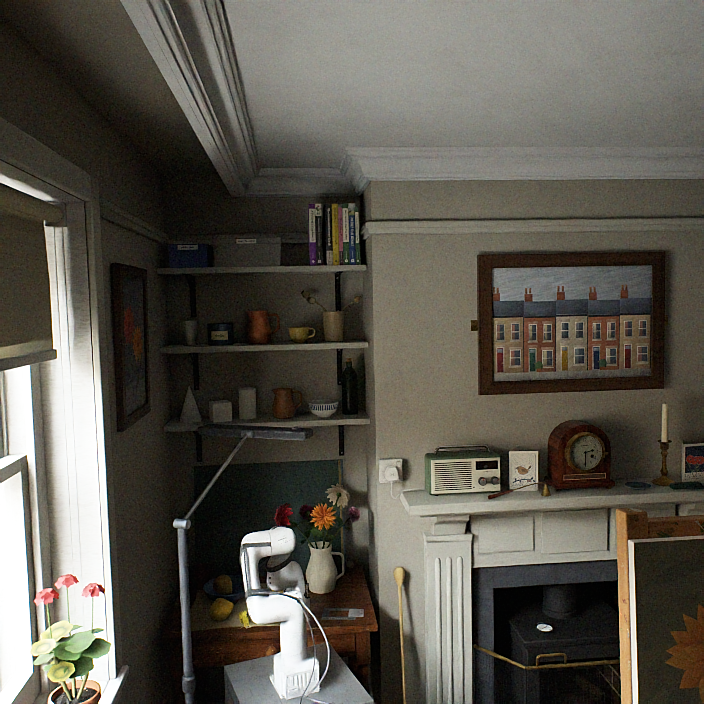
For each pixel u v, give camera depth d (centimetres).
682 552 120.5
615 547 257.8
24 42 132.0
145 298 221.4
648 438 259.7
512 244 249.2
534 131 215.3
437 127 207.7
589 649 252.3
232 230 273.6
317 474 281.9
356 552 288.2
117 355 190.1
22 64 130.6
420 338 248.5
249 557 205.1
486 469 241.9
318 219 256.4
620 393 257.3
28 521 164.4
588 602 279.9
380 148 232.5
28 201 142.3
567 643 250.2
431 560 249.9
